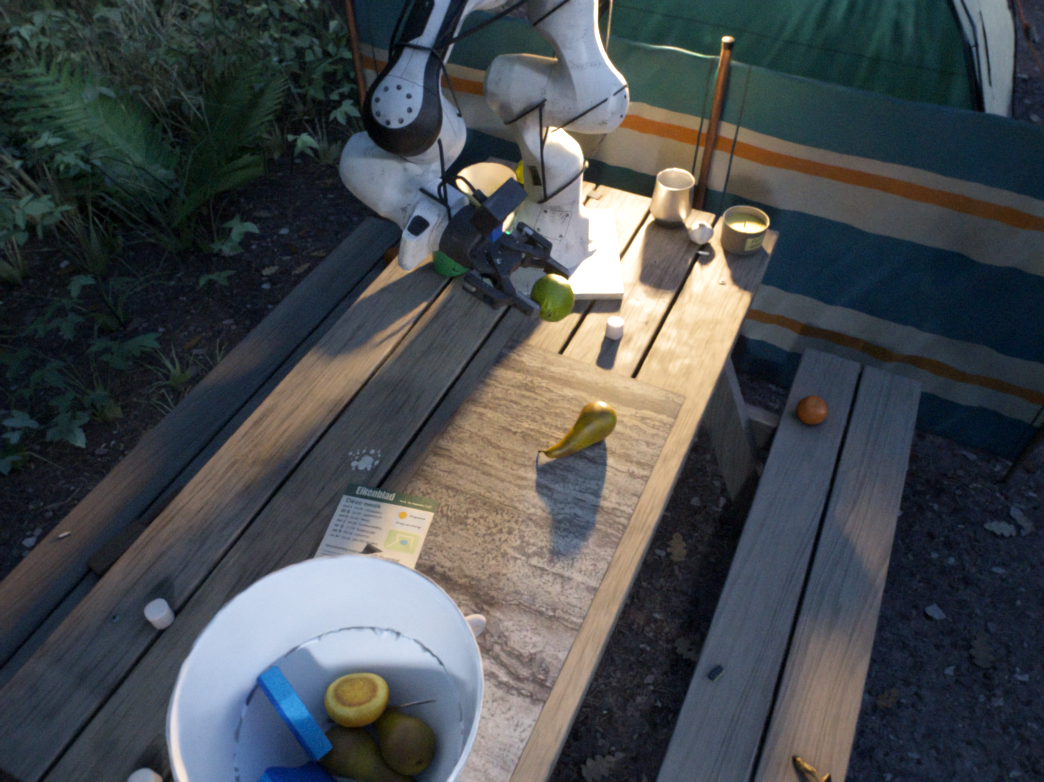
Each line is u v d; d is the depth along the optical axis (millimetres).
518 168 1724
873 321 1975
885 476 1584
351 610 915
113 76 3109
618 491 1211
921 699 1727
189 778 722
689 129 1836
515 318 1473
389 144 958
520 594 1096
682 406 1327
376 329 1455
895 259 1834
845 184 1758
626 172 1993
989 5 2576
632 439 1279
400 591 876
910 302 1887
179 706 758
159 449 1636
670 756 1227
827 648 1344
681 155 1887
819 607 1395
